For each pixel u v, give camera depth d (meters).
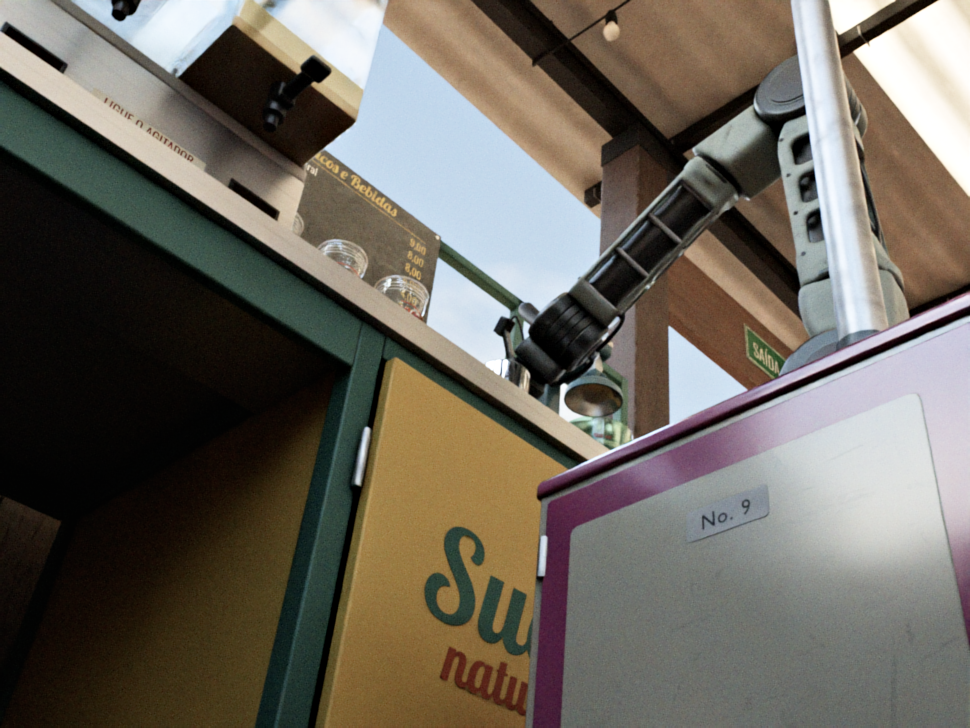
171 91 1.235
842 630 0.564
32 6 1.136
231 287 0.915
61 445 1.265
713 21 3.172
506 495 1.043
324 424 0.968
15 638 1.312
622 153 3.173
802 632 0.582
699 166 1.350
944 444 0.575
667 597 0.667
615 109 3.210
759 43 3.171
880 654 0.541
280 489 0.985
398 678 0.857
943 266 3.778
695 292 3.139
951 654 0.514
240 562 0.969
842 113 0.819
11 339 1.104
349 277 1.014
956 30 3.093
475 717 0.900
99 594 1.168
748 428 0.689
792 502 0.631
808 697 0.559
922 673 0.520
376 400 1.128
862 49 3.164
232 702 0.856
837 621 0.569
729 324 3.221
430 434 0.998
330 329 0.982
